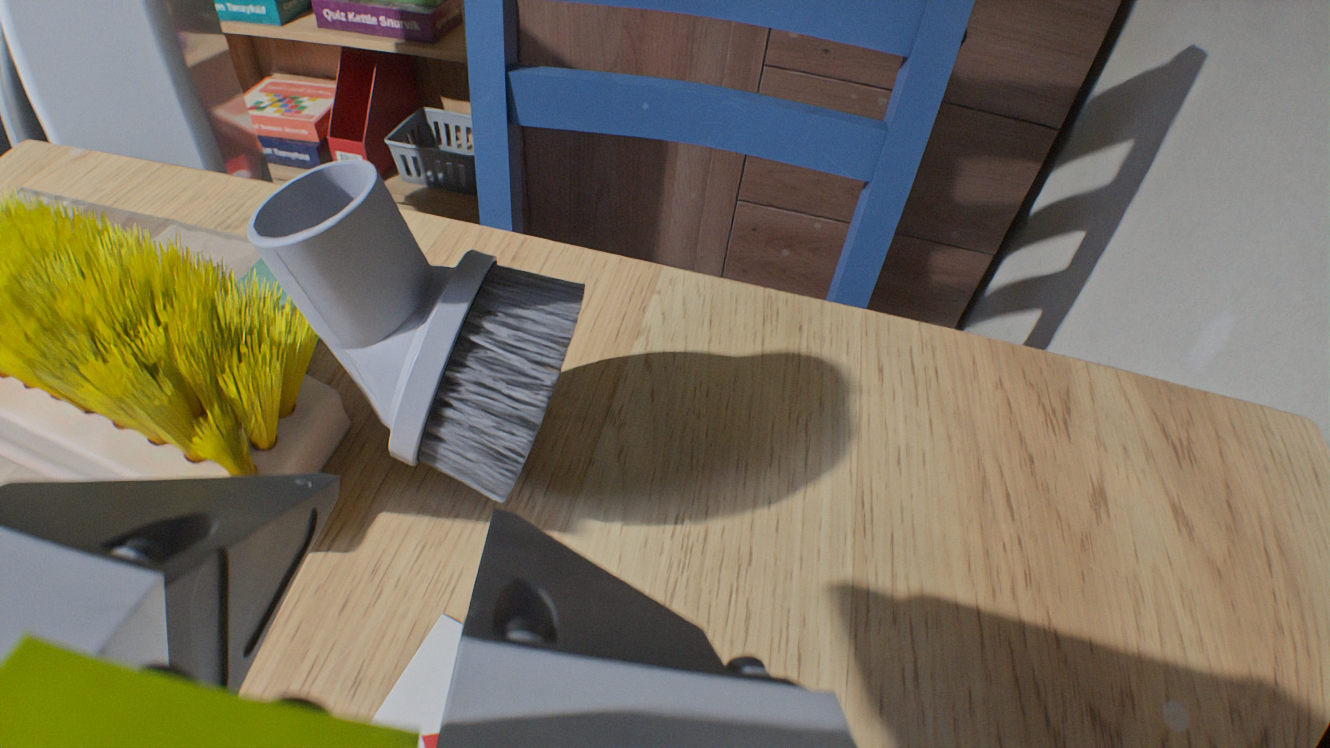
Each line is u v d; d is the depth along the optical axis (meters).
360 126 1.518
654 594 0.202
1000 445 0.253
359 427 0.235
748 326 0.288
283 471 0.198
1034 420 0.264
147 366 0.182
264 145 1.487
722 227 1.205
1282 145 0.500
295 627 0.185
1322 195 0.444
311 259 0.153
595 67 1.054
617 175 1.189
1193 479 0.248
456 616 0.192
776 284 1.268
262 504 0.094
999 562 0.218
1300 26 0.474
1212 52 0.621
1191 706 0.185
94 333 0.169
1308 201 0.461
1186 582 0.216
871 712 0.182
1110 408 0.272
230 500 0.092
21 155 0.343
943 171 1.028
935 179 1.041
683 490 0.229
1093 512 0.235
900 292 1.212
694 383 0.263
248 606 0.085
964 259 1.130
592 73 0.573
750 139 0.585
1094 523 0.231
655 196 1.202
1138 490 0.243
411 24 1.190
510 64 0.572
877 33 0.504
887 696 0.186
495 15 0.531
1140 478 0.247
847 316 0.298
